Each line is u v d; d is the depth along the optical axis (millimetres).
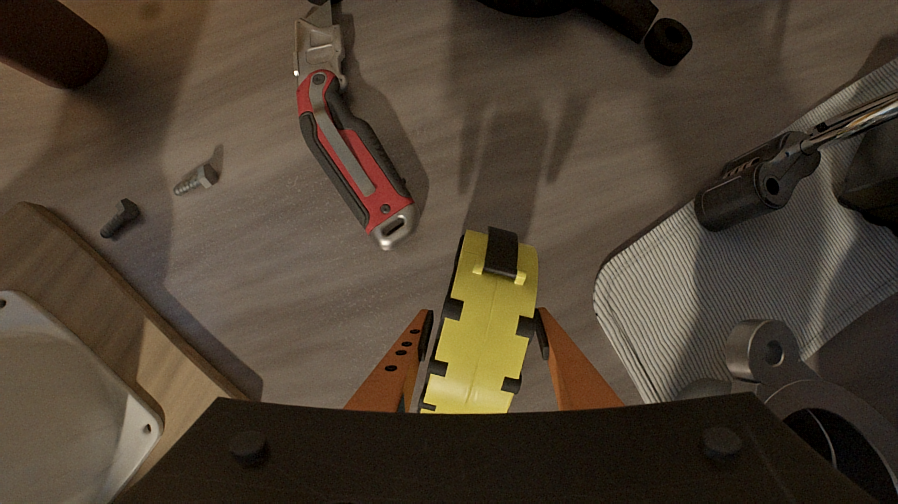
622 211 230
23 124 229
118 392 188
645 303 218
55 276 201
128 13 244
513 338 143
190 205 223
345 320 216
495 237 166
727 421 58
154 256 218
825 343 221
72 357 181
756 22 259
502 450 59
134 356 196
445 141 233
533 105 239
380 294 219
